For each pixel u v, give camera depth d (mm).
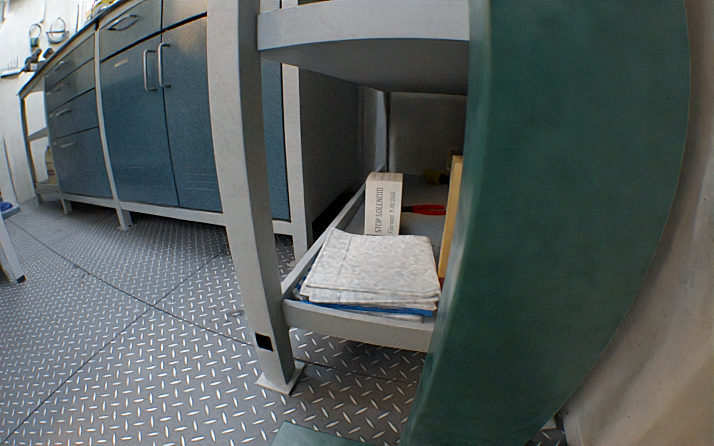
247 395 380
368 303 379
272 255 333
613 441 160
